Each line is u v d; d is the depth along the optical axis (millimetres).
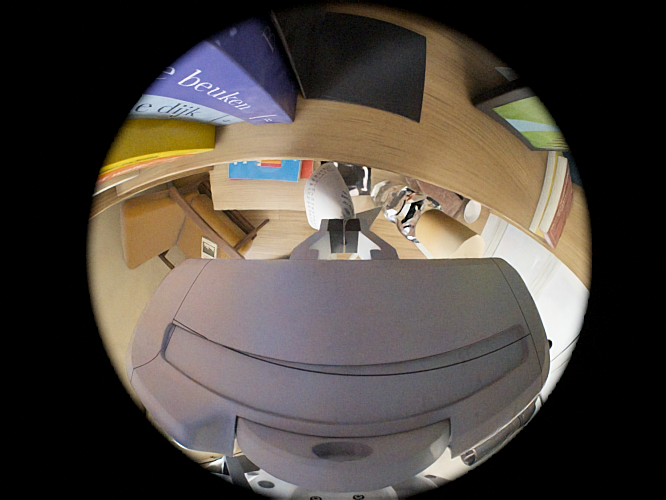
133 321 428
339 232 88
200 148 68
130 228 292
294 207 444
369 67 60
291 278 51
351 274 52
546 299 750
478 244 152
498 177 109
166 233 632
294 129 89
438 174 113
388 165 110
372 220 137
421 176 115
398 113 83
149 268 712
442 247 170
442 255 171
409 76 62
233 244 891
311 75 63
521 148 79
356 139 97
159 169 76
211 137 75
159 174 79
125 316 352
